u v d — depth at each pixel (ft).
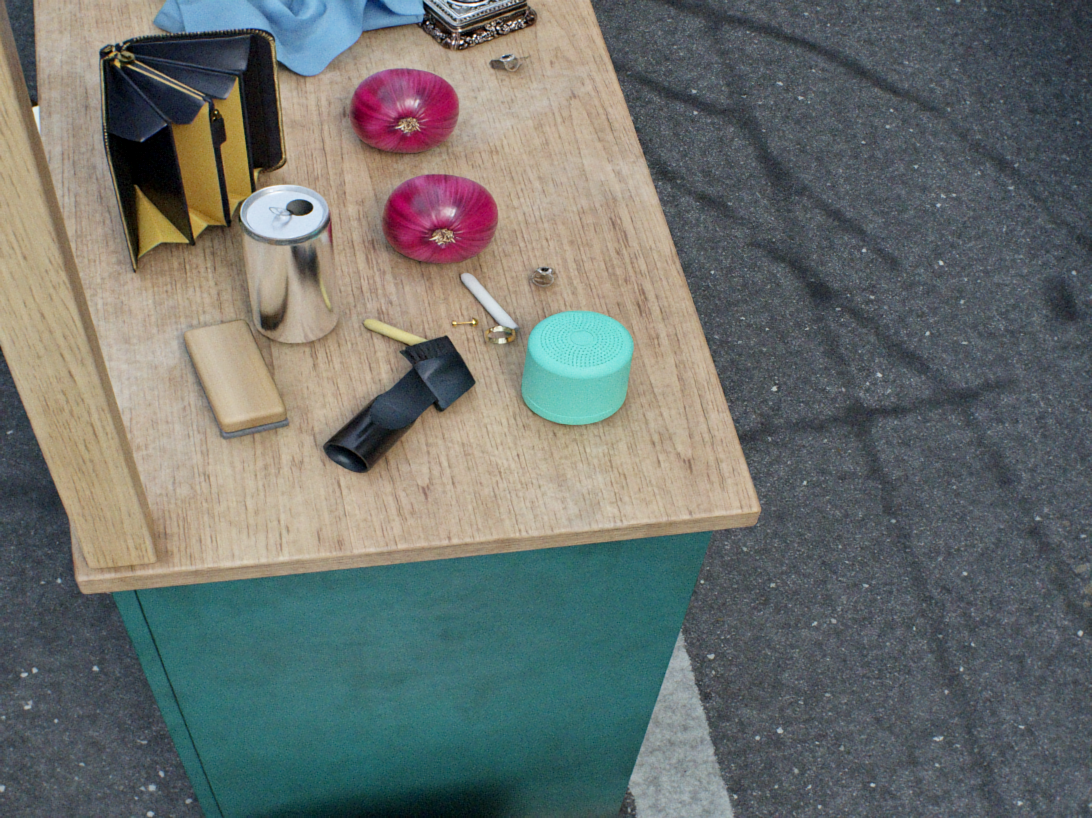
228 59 4.584
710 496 4.549
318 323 4.684
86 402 3.672
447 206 4.733
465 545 4.470
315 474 4.544
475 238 4.785
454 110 5.020
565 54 5.391
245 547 4.421
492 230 4.819
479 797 6.600
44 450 3.823
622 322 4.841
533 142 5.187
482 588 4.877
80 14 5.428
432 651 5.234
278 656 5.113
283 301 4.559
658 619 5.255
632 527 4.512
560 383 4.471
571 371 4.432
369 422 4.500
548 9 5.498
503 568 4.778
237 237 4.957
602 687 5.707
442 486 4.538
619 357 4.457
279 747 5.810
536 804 6.783
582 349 4.452
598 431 4.646
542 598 4.995
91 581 4.366
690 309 4.873
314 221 4.371
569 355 4.451
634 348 4.795
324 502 4.500
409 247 4.791
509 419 4.657
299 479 4.534
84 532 4.185
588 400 4.531
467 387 4.649
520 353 4.773
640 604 5.133
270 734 5.687
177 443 4.580
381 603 4.874
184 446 4.576
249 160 4.835
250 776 6.039
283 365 4.725
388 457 4.580
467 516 4.493
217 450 4.573
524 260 4.946
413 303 4.851
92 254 4.908
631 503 4.530
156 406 4.640
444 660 5.310
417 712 5.681
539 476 4.565
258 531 4.447
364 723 5.708
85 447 3.834
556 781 6.549
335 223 4.995
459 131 5.201
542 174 5.121
